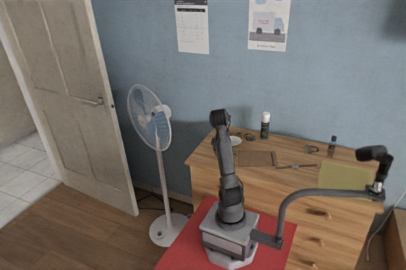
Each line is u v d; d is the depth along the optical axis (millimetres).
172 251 1262
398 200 1607
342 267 1470
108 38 1940
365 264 1634
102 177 2302
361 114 1511
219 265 1191
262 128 1658
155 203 2456
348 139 1607
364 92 1451
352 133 1581
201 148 1637
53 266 1958
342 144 1636
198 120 1975
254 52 1579
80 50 1699
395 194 1655
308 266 1568
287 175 1408
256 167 1470
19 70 2166
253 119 1793
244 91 1722
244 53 1605
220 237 1134
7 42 2062
